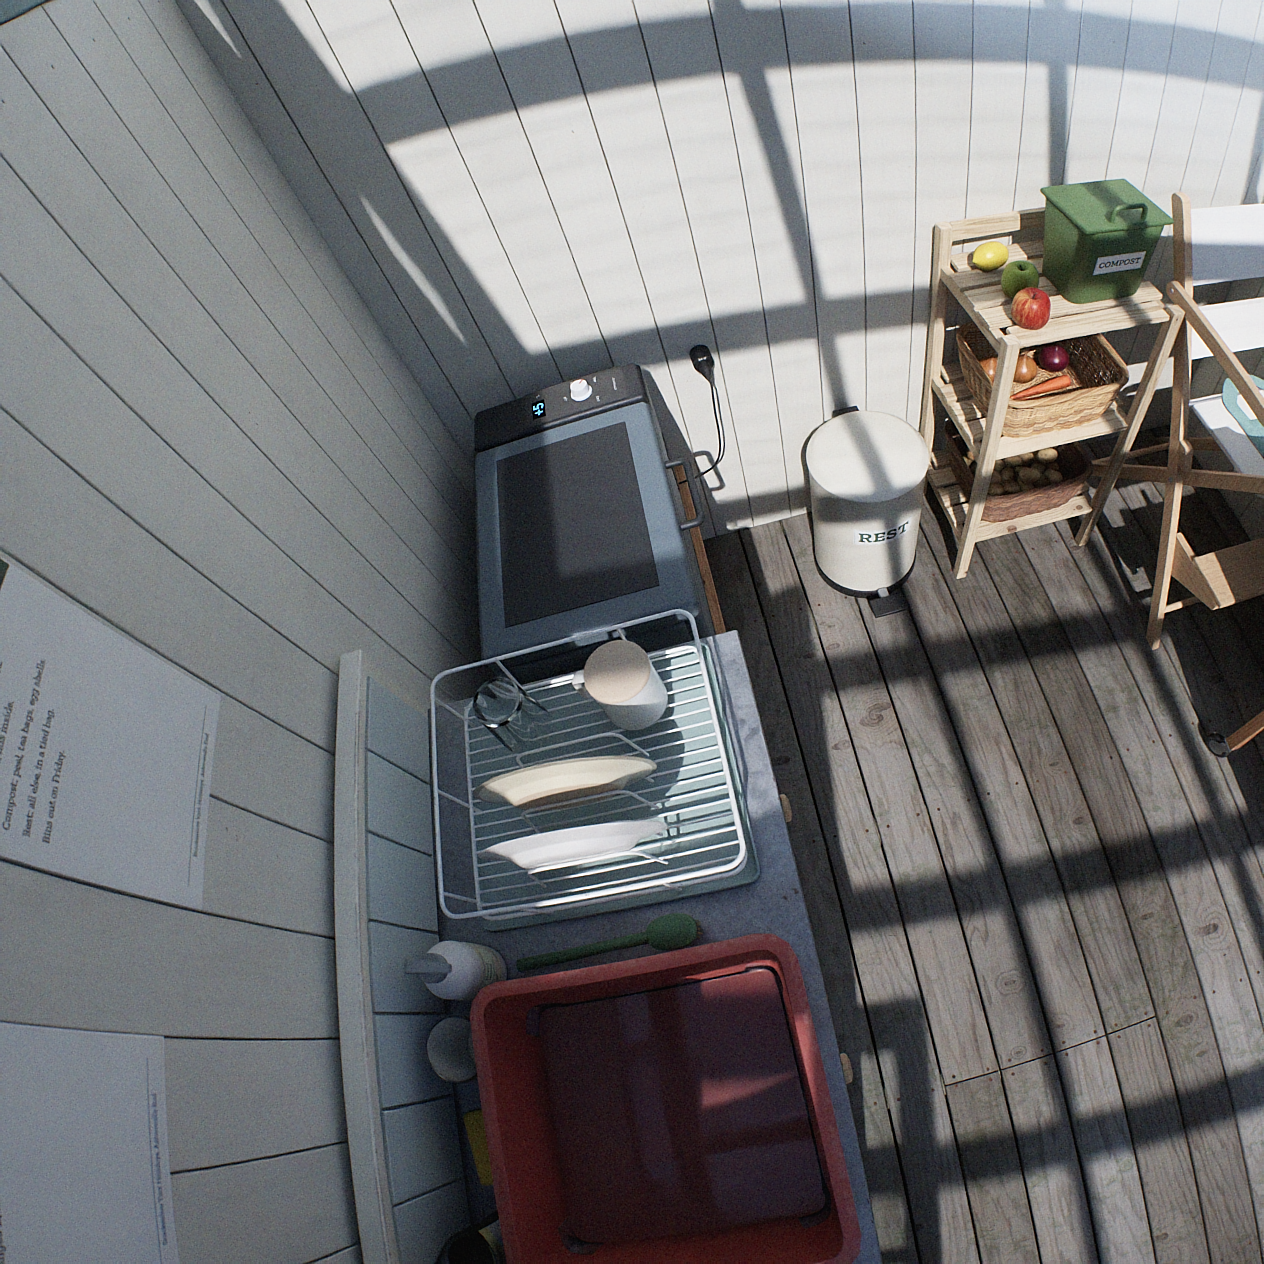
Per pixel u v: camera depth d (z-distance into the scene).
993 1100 1.192
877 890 1.465
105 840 0.440
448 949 0.722
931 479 1.746
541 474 1.229
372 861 0.737
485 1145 0.673
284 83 0.807
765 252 1.236
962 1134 1.175
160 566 0.577
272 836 0.643
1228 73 0.876
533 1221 0.571
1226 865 1.266
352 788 0.744
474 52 0.838
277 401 0.838
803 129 1.021
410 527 1.185
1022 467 1.601
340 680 0.818
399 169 0.979
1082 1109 1.129
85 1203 0.296
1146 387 1.212
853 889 1.479
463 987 0.707
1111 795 1.418
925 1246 1.077
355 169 0.960
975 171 1.106
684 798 0.850
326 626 0.850
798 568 1.897
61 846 0.399
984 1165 1.131
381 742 0.833
